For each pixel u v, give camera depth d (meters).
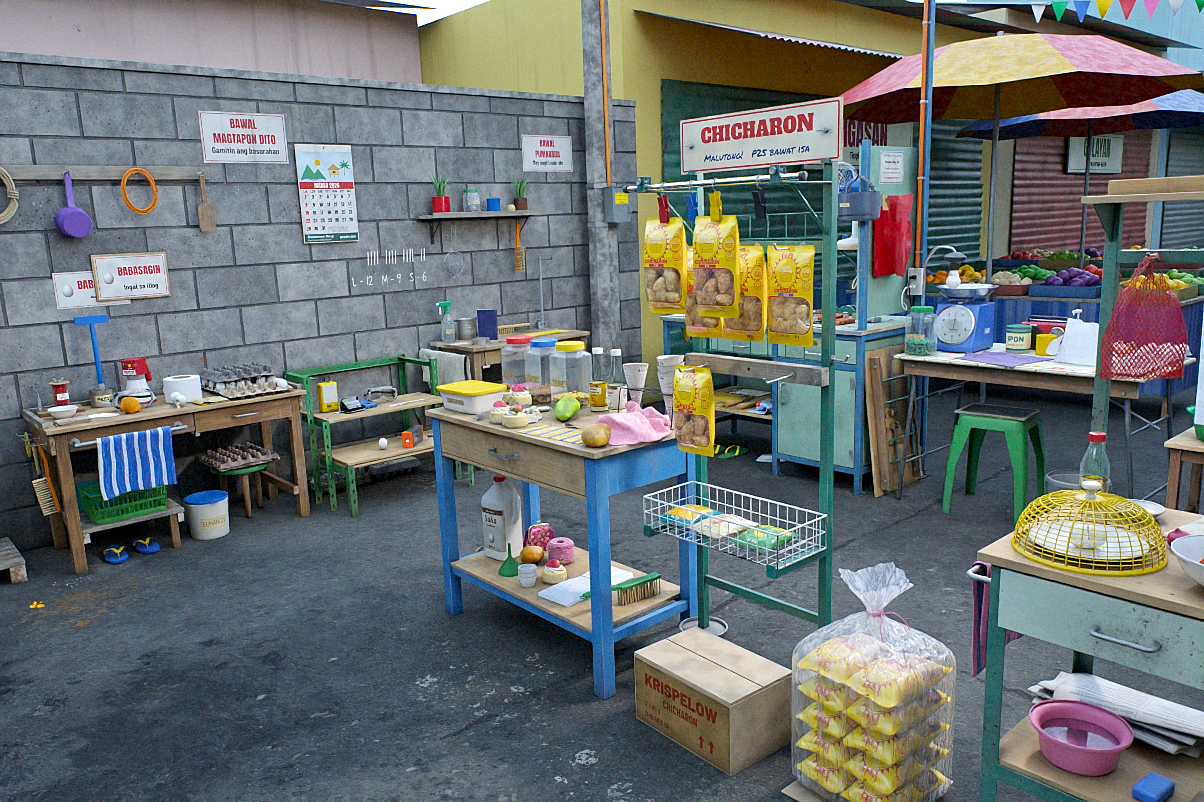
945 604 3.102
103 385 4.022
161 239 4.213
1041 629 1.550
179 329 4.316
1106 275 1.815
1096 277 5.859
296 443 4.263
